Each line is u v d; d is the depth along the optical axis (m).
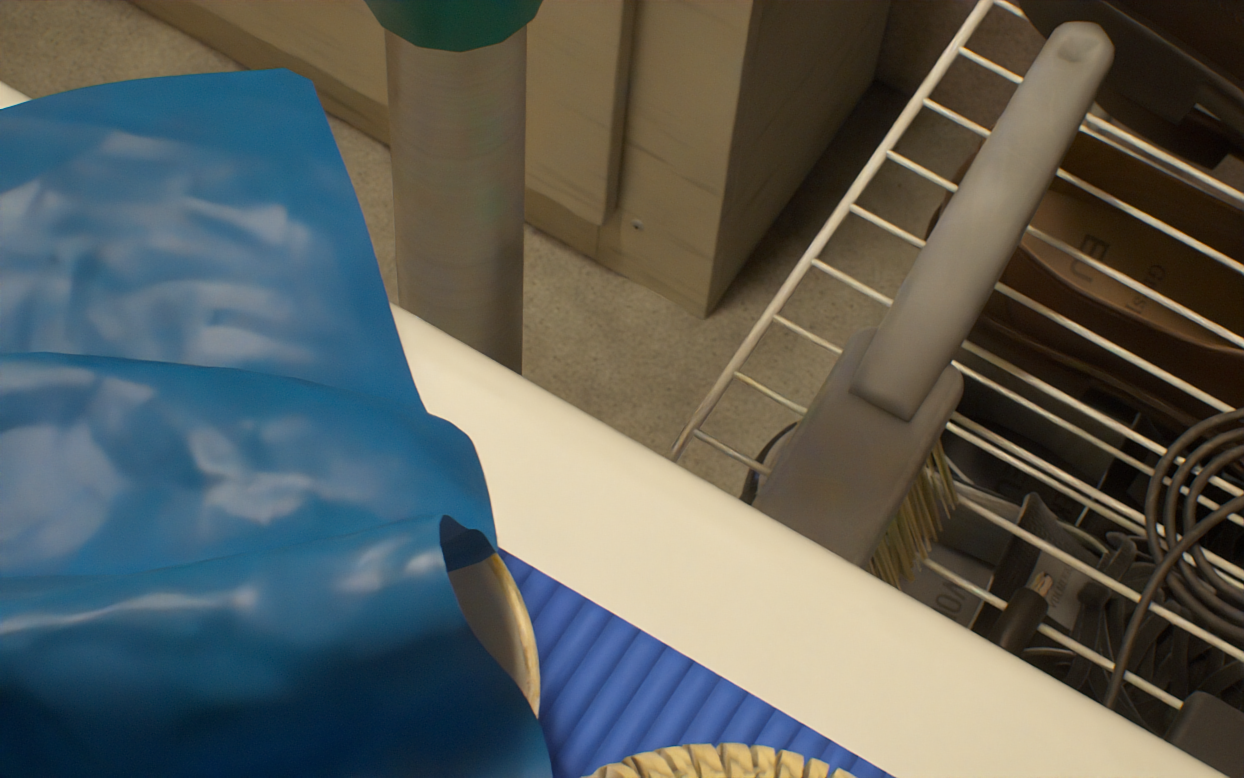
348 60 1.475
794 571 0.498
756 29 1.314
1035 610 0.930
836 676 0.489
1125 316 1.126
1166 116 1.026
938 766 0.482
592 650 0.486
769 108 1.406
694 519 0.501
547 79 1.392
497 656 0.459
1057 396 0.978
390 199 1.528
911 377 0.899
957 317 0.909
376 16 0.749
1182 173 1.503
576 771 0.476
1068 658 1.027
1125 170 1.162
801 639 0.491
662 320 1.505
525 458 0.504
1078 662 1.026
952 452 1.341
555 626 0.487
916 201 1.546
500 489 0.501
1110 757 0.485
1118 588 0.947
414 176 0.808
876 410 0.900
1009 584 1.025
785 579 0.496
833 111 1.530
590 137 1.410
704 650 0.489
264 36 1.501
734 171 1.406
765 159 1.450
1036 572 1.030
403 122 0.790
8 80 1.548
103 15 1.570
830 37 1.444
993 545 1.102
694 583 0.495
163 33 1.567
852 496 0.886
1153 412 1.165
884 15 1.524
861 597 0.497
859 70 1.536
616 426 1.475
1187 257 1.186
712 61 1.334
